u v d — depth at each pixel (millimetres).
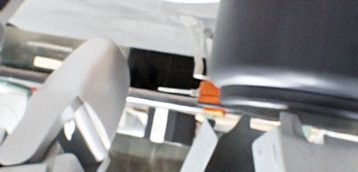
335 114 251
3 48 2162
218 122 2042
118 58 190
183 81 2757
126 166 2750
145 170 2736
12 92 2236
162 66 2779
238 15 269
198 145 301
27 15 734
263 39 257
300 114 269
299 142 250
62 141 178
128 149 2758
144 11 591
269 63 253
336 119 261
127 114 2754
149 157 2740
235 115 2007
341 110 250
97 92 176
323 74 245
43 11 688
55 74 180
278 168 243
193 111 2058
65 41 2132
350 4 247
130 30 711
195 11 552
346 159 258
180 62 2769
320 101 251
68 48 2086
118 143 2768
